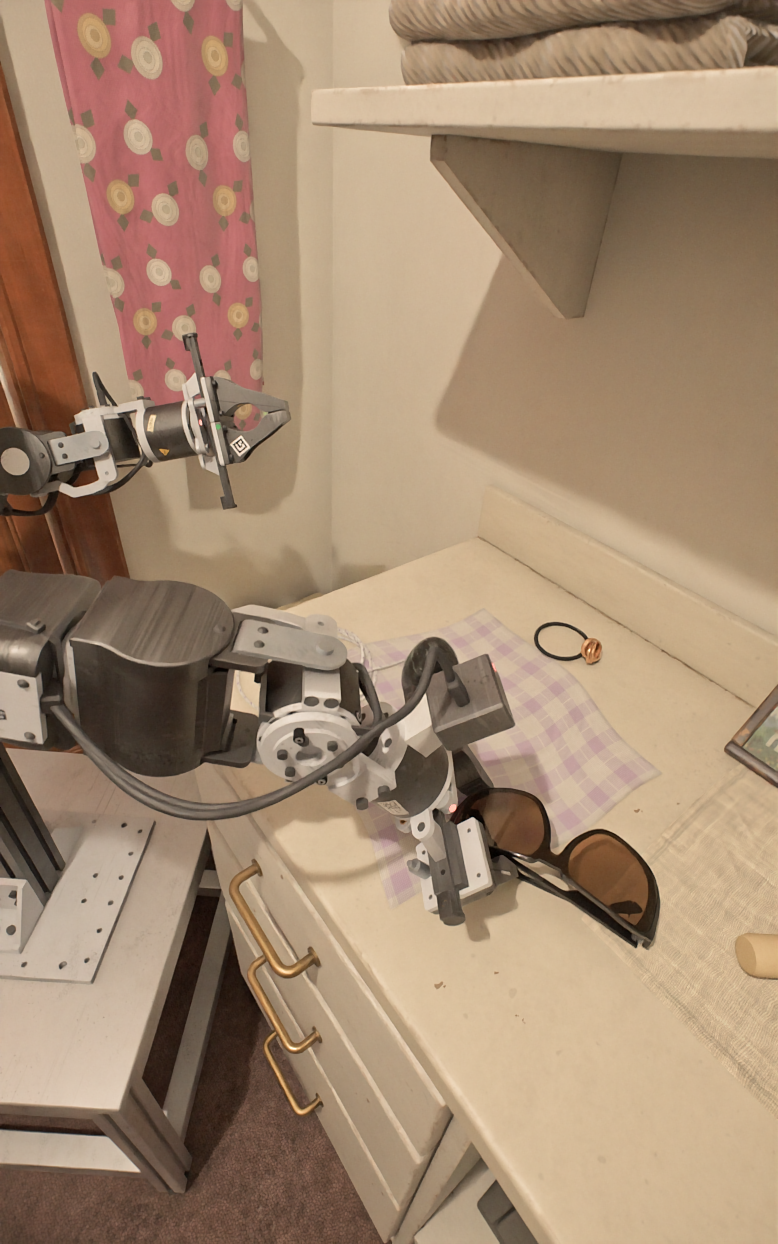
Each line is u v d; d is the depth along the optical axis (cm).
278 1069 79.5
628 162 51.3
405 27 37.9
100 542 86.2
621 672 61.1
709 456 54.5
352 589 69.8
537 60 32.6
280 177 76.9
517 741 52.9
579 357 61.4
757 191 44.9
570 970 38.1
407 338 80.5
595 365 60.3
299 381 94.3
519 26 32.4
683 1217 29.4
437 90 33.3
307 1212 89.9
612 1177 30.4
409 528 95.3
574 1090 33.1
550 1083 33.3
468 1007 36.1
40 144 61.5
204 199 66.1
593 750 52.6
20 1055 64.5
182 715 30.4
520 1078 33.4
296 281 85.4
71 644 27.8
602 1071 33.9
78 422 60.1
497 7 32.2
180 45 57.7
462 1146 42.0
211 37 59.3
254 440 60.7
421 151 67.9
